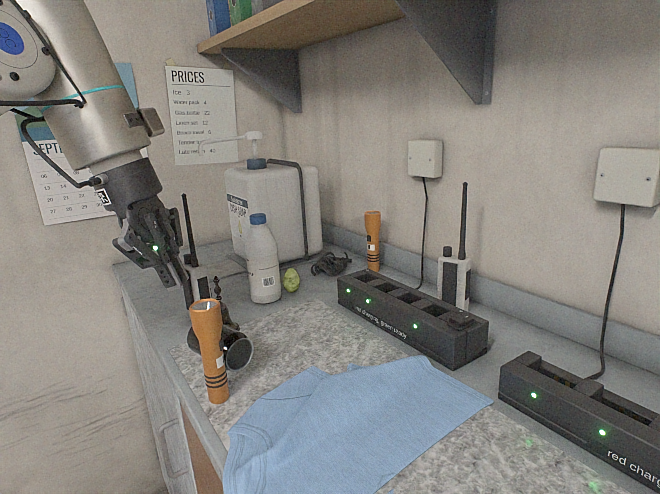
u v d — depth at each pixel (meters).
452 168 0.912
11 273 1.153
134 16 1.177
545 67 0.705
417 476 0.493
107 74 0.487
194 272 0.838
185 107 1.302
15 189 1.116
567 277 0.751
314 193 1.186
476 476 0.489
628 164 0.605
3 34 0.393
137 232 0.533
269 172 1.104
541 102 0.723
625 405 0.535
